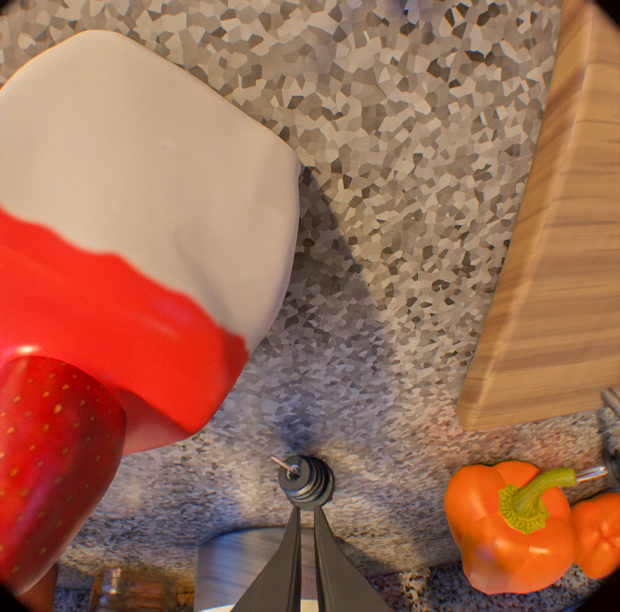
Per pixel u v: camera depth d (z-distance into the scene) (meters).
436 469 0.220
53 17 0.076
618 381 0.160
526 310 0.126
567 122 0.090
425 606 0.317
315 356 0.152
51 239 0.052
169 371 0.062
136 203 0.061
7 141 0.053
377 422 0.183
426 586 0.333
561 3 0.083
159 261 0.060
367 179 0.110
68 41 0.066
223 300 0.068
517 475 0.201
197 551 0.268
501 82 0.096
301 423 0.178
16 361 0.051
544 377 0.150
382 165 0.108
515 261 0.122
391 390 0.169
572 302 0.126
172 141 0.069
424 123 0.101
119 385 0.059
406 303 0.139
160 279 0.059
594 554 0.241
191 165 0.070
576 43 0.080
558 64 0.089
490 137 0.105
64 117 0.059
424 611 0.314
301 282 0.129
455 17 0.085
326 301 0.135
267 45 0.087
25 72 0.057
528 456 0.226
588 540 0.245
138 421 0.063
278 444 0.187
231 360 0.069
